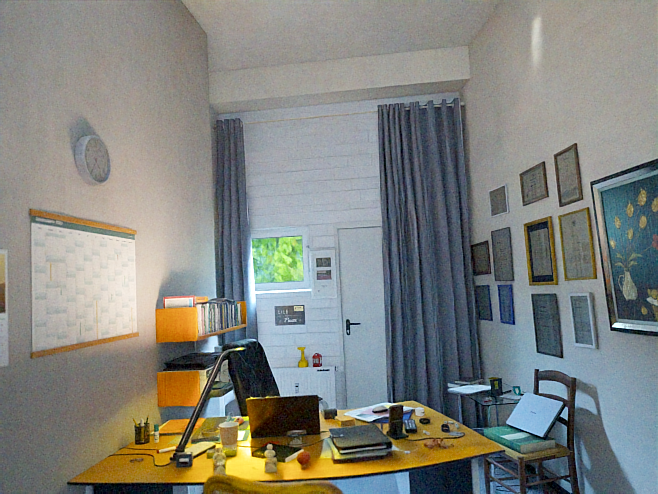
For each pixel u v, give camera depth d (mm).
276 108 5430
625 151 2740
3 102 2014
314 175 5328
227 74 5193
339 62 5054
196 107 4096
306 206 5319
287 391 5076
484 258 4707
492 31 4346
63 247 2326
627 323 2734
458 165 5006
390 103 5278
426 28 4535
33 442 2069
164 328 3171
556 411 3226
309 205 5317
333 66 5059
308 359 5209
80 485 2222
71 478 2292
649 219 2508
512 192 4101
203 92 4277
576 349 3288
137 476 2244
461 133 5167
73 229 2407
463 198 4935
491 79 4408
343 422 2879
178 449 2429
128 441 2786
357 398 5136
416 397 4955
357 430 2543
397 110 5063
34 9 2229
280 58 4980
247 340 3887
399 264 5084
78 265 2429
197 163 4046
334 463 2281
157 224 3287
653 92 2518
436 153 4987
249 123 5309
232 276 5197
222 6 4023
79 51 2545
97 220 2615
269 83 5130
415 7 4180
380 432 2488
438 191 4966
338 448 2352
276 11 4135
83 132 2538
